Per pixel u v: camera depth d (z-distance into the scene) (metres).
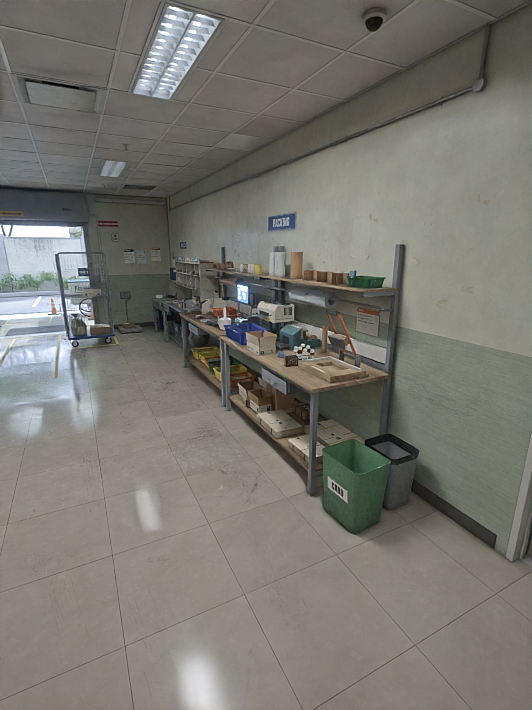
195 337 6.284
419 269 2.542
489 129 2.023
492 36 1.953
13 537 2.390
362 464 2.631
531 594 1.995
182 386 5.028
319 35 2.057
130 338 7.746
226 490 2.857
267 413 3.619
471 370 2.290
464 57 2.097
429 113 2.333
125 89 2.751
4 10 1.843
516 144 1.914
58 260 6.557
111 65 2.392
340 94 2.838
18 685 1.578
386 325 2.879
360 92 2.795
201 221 6.511
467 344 2.292
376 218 2.837
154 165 5.233
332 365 2.983
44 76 2.544
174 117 3.332
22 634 1.787
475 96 2.068
